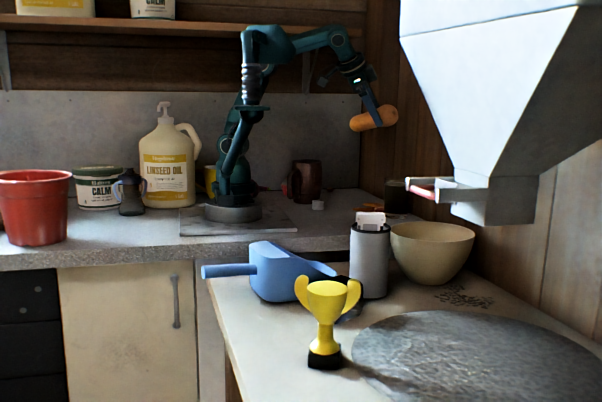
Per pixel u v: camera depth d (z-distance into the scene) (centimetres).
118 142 177.7
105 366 134.6
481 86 74.4
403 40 93.4
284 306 109.9
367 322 103.0
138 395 138.6
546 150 74.4
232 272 110.0
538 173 78.4
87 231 137.8
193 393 142.3
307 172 169.3
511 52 67.1
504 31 67.6
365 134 193.9
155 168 160.5
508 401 76.9
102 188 159.2
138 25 149.2
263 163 191.2
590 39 59.7
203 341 139.5
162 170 160.5
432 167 149.3
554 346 93.5
